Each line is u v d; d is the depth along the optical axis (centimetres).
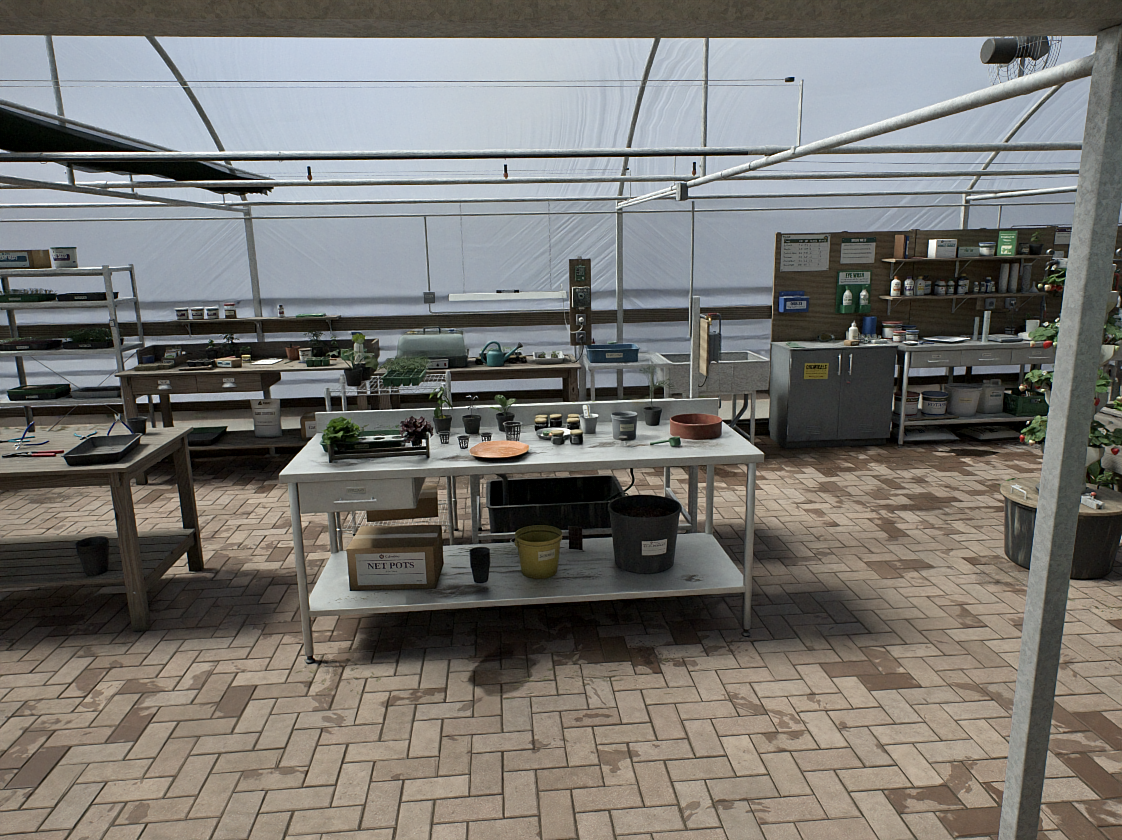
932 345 642.8
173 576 432.4
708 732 286.2
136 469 369.0
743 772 264.8
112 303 592.1
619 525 361.1
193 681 327.1
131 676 332.1
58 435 412.8
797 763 269.2
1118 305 673.3
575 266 611.3
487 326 667.4
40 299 595.1
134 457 366.3
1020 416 667.9
